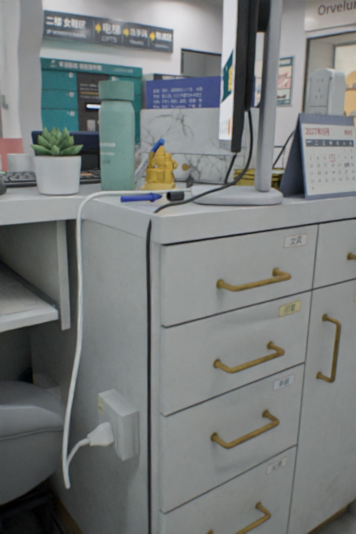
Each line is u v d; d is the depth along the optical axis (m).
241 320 0.804
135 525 0.877
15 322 0.851
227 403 0.831
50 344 1.118
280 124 7.527
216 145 1.084
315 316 0.926
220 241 0.733
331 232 0.894
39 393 0.963
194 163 1.125
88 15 6.400
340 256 0.929
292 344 0.903
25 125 3.631
